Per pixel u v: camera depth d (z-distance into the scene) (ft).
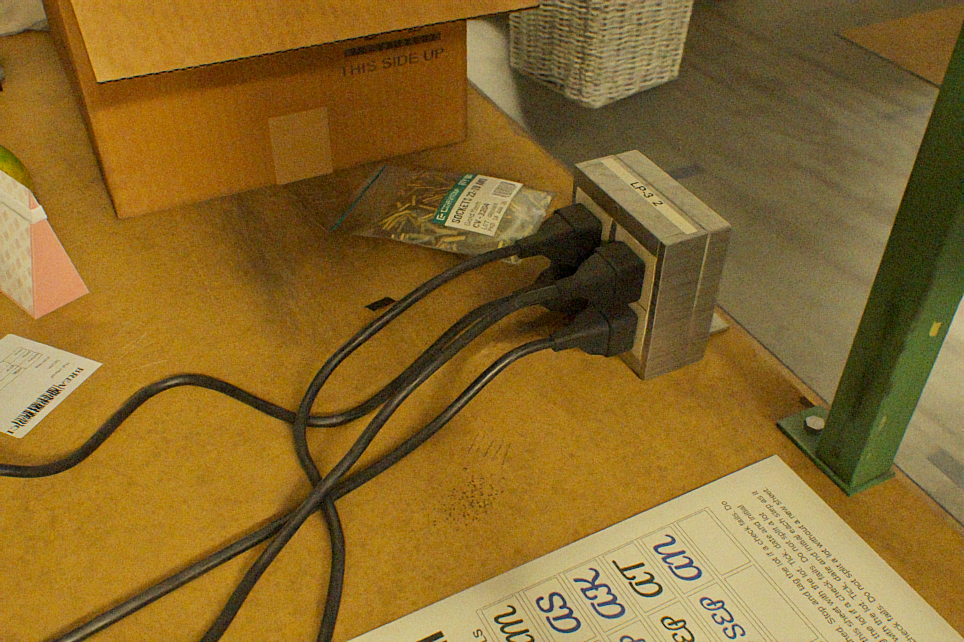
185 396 1.890
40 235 1.988
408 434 1.817
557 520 1.660
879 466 1.707
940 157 1.332
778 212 7.828
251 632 1.480
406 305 1.836
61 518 1.649
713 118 9.124
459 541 1.622
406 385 1.704
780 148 8.677
